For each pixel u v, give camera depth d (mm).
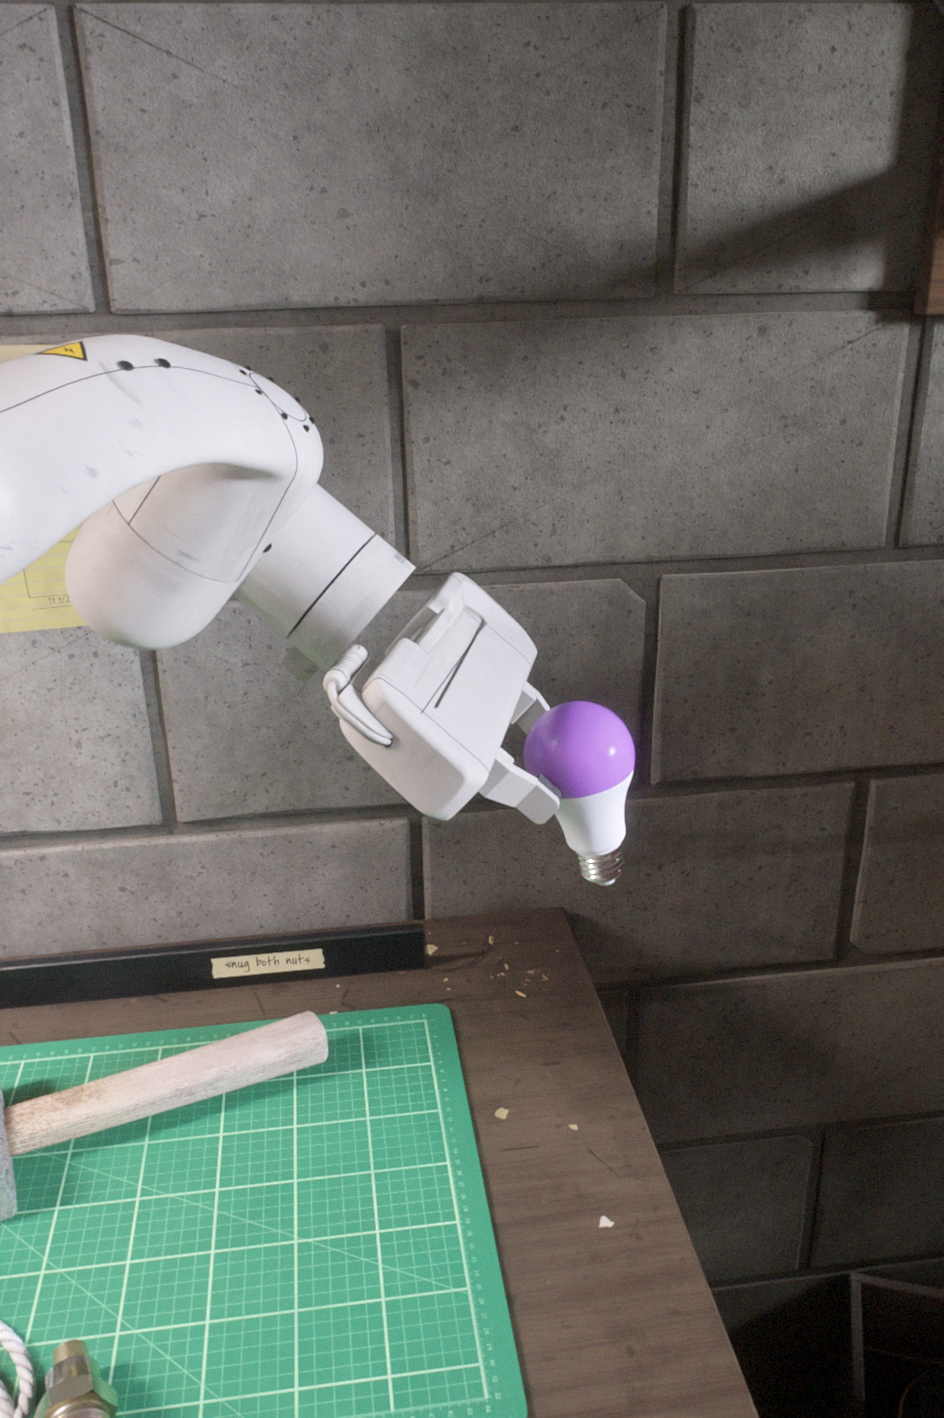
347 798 1019
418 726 571
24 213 815
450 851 1052
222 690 966
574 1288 708
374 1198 769
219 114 807
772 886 1114
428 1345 670
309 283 856
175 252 837
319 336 871
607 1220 754
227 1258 728
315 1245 735
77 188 816
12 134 796
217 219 832
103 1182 785
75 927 1030
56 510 445
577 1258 728
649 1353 668
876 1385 1360
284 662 672
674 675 1016
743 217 879
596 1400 642
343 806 1021
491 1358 662
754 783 1074
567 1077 876
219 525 538
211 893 1036
